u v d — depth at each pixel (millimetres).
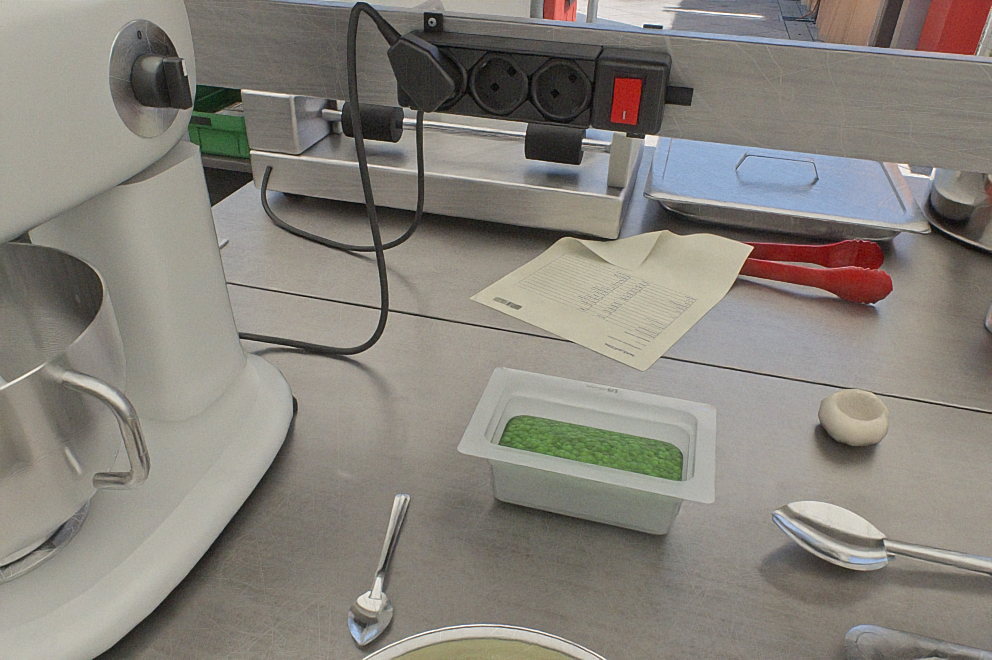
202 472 538
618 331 784
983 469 623
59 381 390
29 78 386
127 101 456
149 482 528
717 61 586
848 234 966
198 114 2059
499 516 561
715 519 566
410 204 985
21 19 380
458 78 591
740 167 1107
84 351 405
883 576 526
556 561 527
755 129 605
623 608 496
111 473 431
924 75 555
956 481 610
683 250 912
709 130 615
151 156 490
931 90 559
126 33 446
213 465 545
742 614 495
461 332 773
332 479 588
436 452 618
